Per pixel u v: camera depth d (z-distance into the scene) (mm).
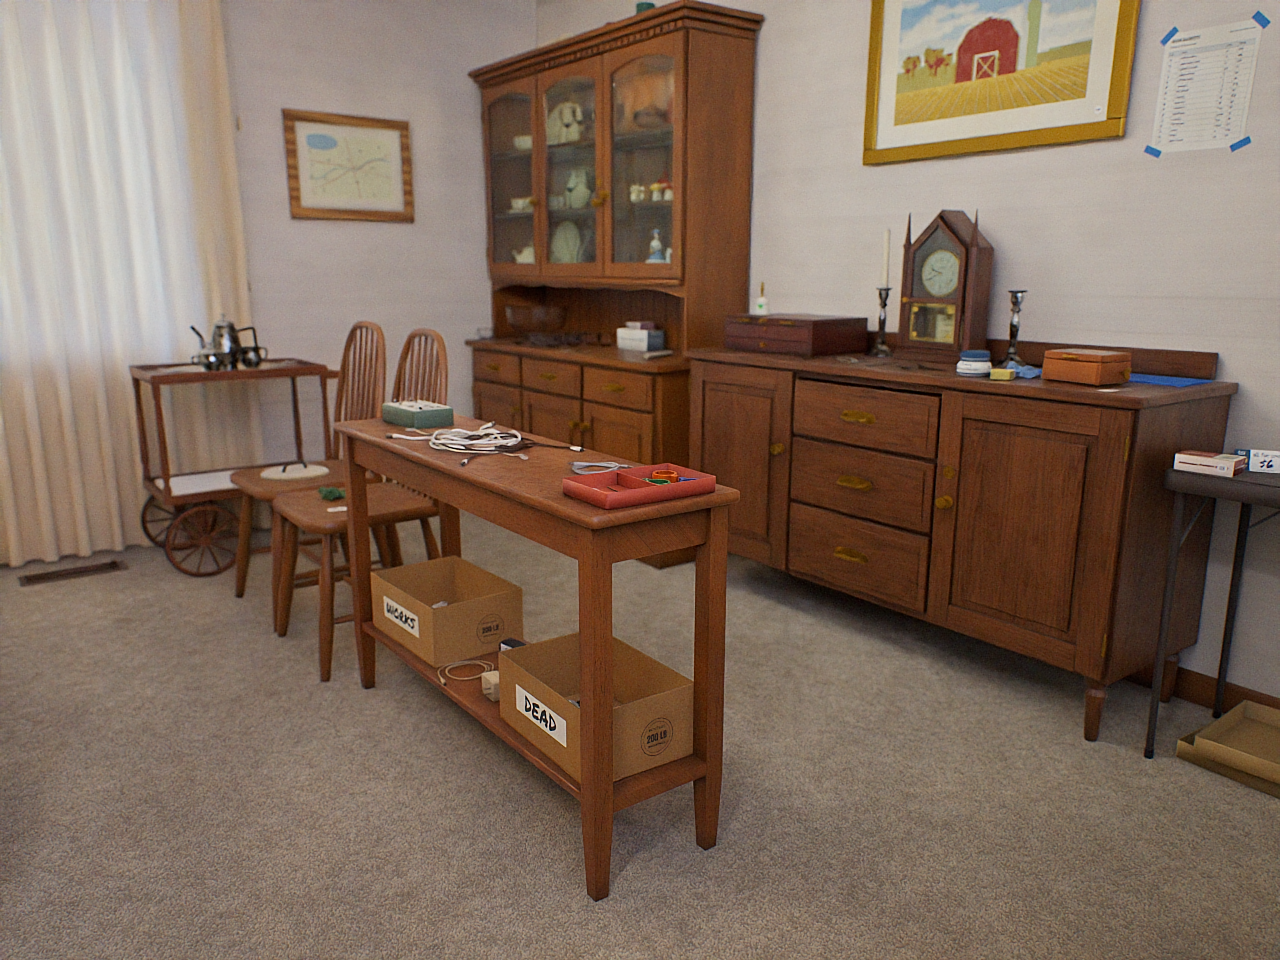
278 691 2649
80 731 2429
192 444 4010
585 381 3928
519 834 1985
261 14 3978
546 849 1936
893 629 3106
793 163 3489
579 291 4656
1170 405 2235
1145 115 2511
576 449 2137
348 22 4185
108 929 1715
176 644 2979
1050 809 2086
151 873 1866
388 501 2872
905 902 1780
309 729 2435
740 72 3523
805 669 2792
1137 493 2218
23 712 2533
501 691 2038
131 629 3100
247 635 3044
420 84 4418
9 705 2575
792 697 2615
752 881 1834
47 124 3550
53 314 3603
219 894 1800
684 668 2801
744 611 3256
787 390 2990
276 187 4126
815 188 3422
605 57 3727
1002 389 2390
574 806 2084
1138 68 2511
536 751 1917
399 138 4381
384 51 4296
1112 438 2193
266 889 1812
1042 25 2675
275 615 3057
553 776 1841
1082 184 2662
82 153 3630
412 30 4354
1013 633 2463
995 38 2789
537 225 4282
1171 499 2325
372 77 4285
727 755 2301
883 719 2491
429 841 1960
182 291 3853
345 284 4372
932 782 2187
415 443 2231
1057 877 1858
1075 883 1841
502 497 1873
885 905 1771
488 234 4648
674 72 3419
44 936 1698
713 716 1864
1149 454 2218
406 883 1832
